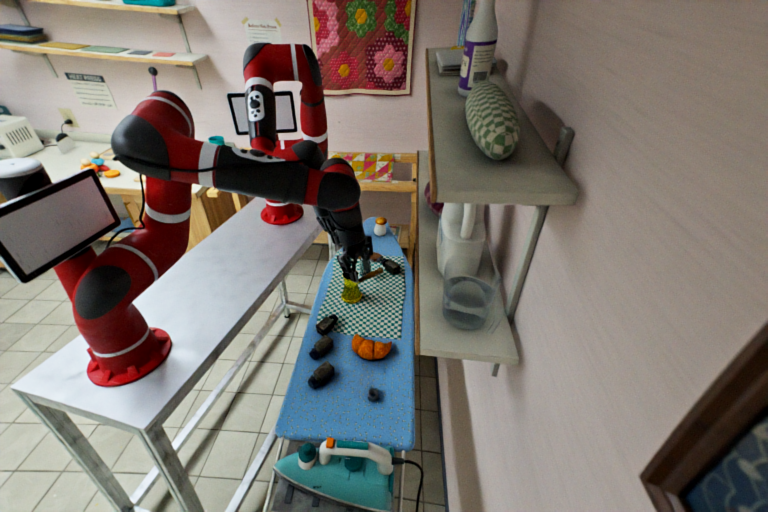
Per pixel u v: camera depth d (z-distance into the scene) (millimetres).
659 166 404
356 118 2634
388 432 1039
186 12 2424
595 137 531
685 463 338
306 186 827
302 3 2310
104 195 1029
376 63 2406
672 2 420
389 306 1407
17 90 2863
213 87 2647
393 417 1071
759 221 302
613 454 462
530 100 814
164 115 818
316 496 930
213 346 1247
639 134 440
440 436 1951
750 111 318
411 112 2569
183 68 2478
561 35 690
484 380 1060
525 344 742
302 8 2323
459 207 846
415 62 2402
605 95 519
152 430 1076
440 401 2022
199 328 1310
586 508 524
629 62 477
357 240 1049
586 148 552
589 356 511
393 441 1021
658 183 403
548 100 713
